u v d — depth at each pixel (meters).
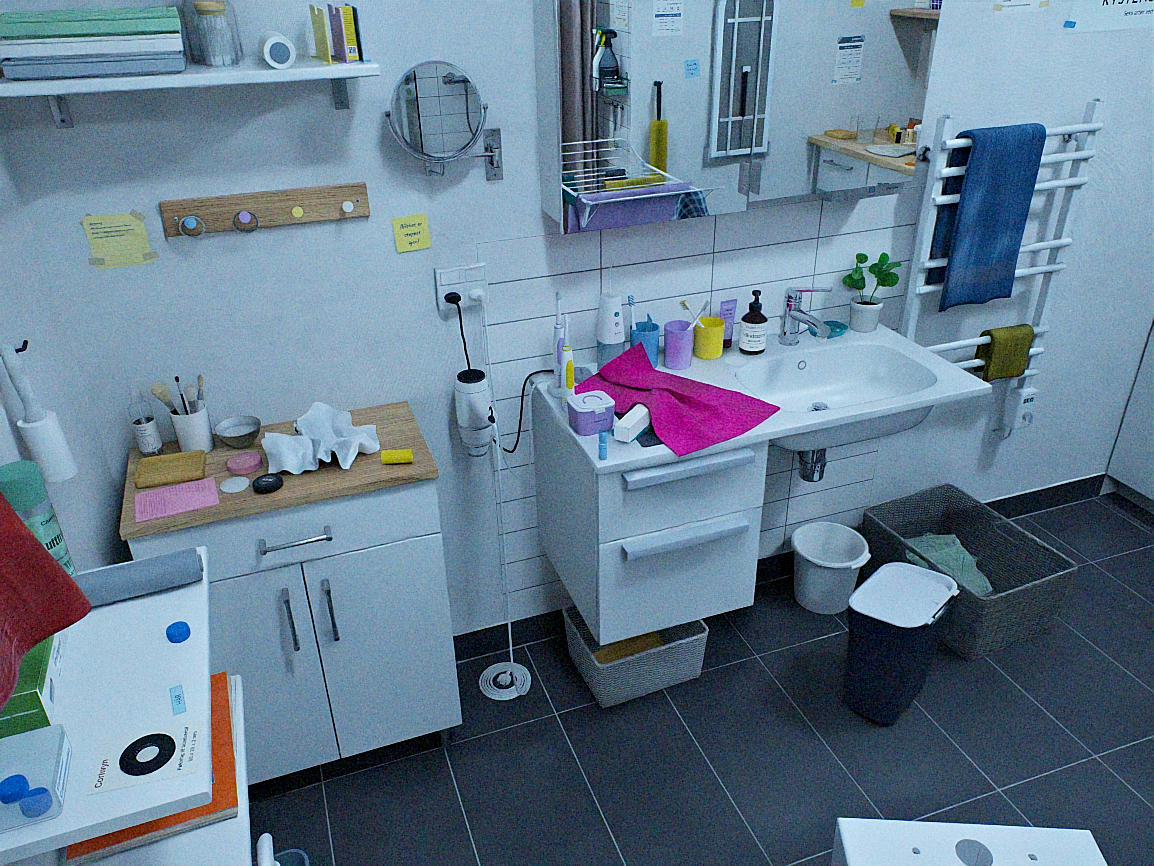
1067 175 2.571
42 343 1.650
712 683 2.514
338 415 2.029
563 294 2.196
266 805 2.198
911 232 2.471
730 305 2.343
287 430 2.058
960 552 2.802
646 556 2.004
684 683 2.516
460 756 2.311
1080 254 2.727
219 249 1.883
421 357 2.146
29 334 1.576
